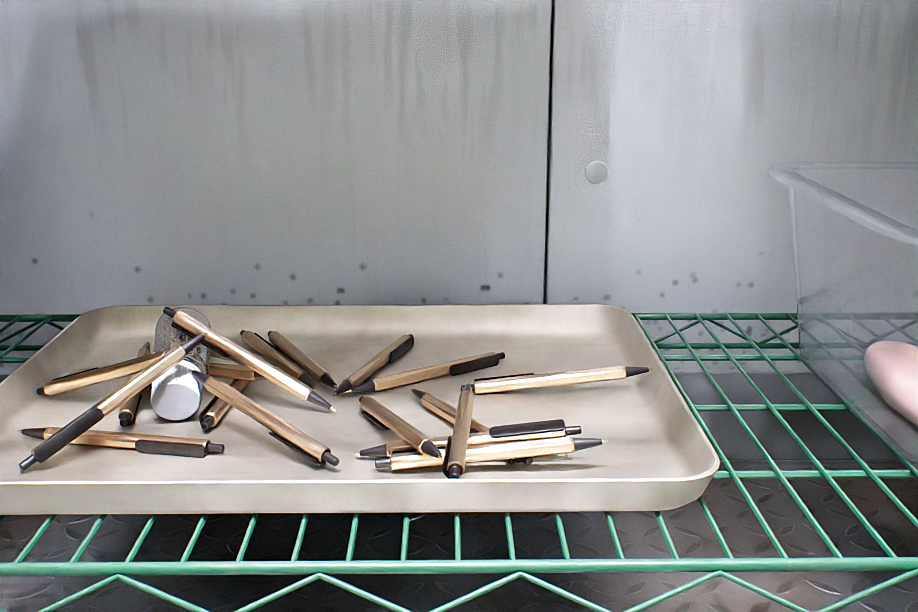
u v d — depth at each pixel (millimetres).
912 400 661
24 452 625
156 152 929
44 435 635
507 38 905
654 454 624
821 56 914
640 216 954
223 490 538
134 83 911
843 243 964
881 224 959
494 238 957
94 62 905
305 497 542
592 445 594
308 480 536
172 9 893
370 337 842
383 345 823
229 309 847
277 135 926
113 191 939
